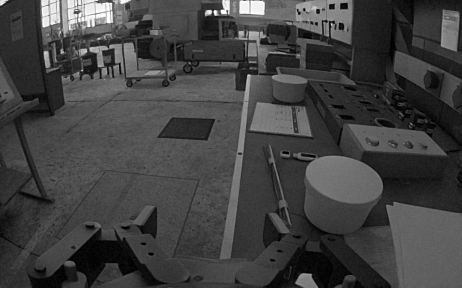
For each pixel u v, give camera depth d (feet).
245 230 1.100
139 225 0.420
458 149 1.592
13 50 9.156
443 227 0.890
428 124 1.818
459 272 0.612
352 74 3.612
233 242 1.040
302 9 6.999
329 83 2.897
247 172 1.502
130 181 6.260
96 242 0.361
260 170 1.517
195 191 5.953
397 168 1.323
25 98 10.251
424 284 0.646
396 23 2.986
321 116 2.237
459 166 1.375
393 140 1.360
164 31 19.072
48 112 10.539
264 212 1.200
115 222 4.957
